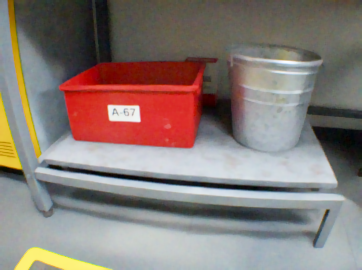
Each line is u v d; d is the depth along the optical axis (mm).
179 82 956
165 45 1122
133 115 731
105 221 770
